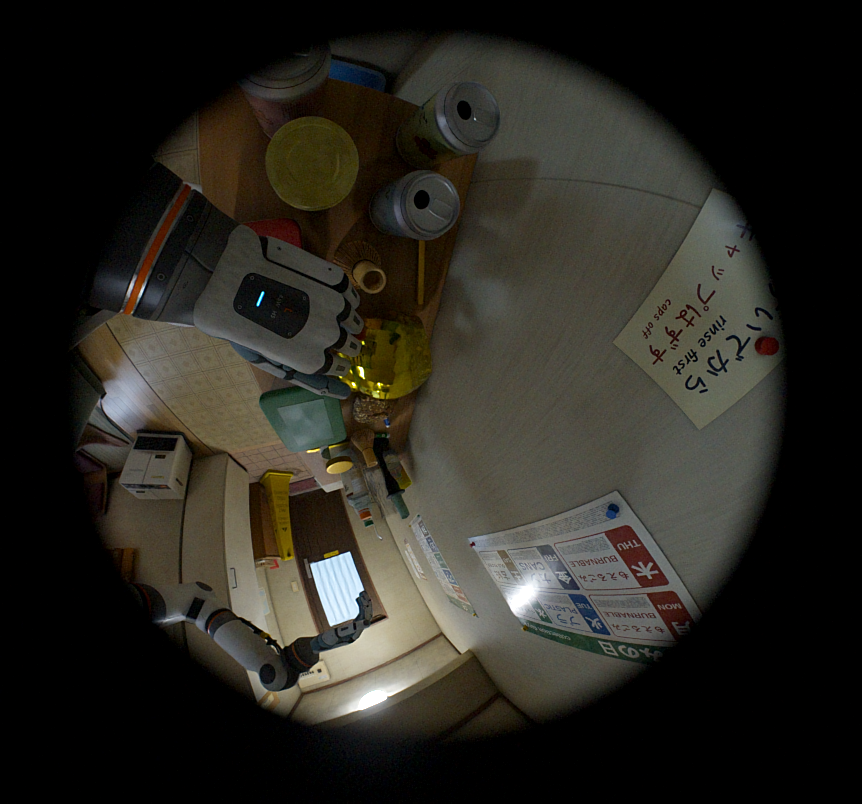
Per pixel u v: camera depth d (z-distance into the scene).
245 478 1.319
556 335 0.177
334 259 0.213
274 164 0.068
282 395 0.218
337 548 1.857
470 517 0.390
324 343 0.115
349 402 0.412
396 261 0.255
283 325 0.090
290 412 0.241
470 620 0.513
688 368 0.076
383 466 0.538
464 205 0.231
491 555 0.334
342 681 0.684
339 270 0.109
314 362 0.113
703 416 0.068
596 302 0.133
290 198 0.090
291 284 0.086
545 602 0.203
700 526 0.058
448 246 0.271
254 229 0.109
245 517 1.084
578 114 0.064
